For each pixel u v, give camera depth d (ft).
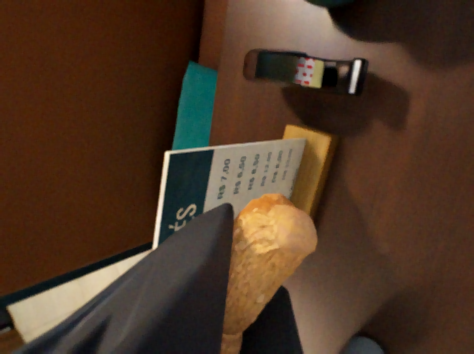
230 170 0.647
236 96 1.115
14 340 10.893
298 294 1.070
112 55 1.959
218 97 1.164
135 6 1.990
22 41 1.578
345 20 0.860
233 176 0.663
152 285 0.201
